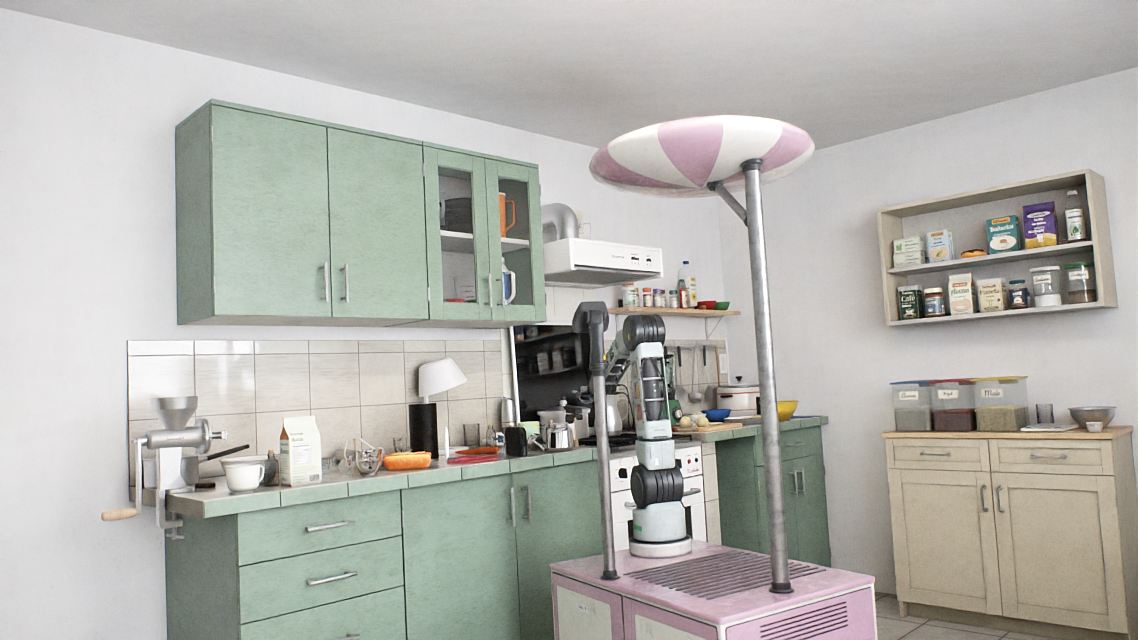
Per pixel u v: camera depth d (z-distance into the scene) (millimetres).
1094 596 3064
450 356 3317
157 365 2519
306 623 2193
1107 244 3297
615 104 3455
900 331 3998
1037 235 3390
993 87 3472
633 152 1959
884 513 4039
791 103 3558
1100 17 2792
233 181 2430
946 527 3471
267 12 2450
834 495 4235
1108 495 3032
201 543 2267
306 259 2575
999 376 3664
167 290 2571
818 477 4193
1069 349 3461
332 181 2666
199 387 2603
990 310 3521
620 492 3099
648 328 2454
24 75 2339
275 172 2528
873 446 4087
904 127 3999
